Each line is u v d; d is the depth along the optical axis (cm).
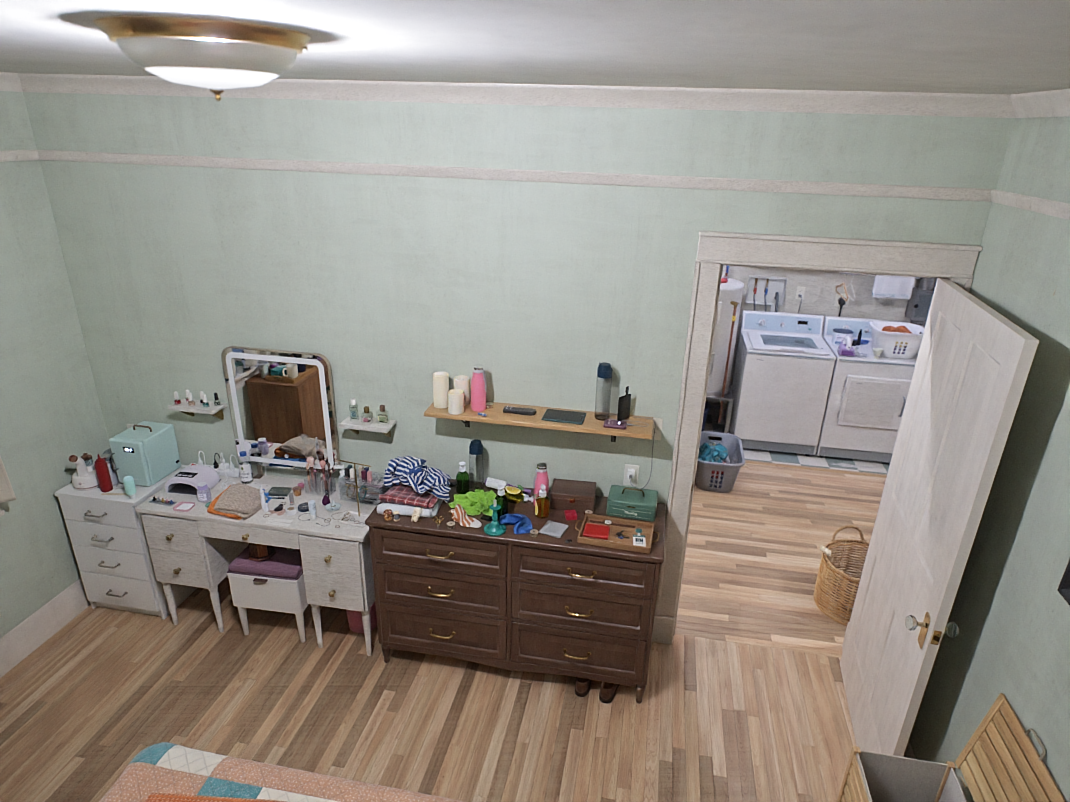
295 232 315.8
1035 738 201.2
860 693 309.4
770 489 524.3
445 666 344.4
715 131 268.2
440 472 325.6
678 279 292.7
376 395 341.2
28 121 317.6
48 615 353.1
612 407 320.8
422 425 343.0
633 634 309.0
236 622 369.9
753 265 283.1
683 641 366.1
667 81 228.3
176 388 361.4
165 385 361.9
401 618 330.6
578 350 313.0
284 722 309.7
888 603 285.7
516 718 315.5
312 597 336.4
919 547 259.3
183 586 383.4
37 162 324.1
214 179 313.1
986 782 214.4
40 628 349.0
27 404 331.1
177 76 122.6
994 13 85.7
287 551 355.3
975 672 239.1
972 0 78.0
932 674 272.3
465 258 306.0
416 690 329.4
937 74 172.2
